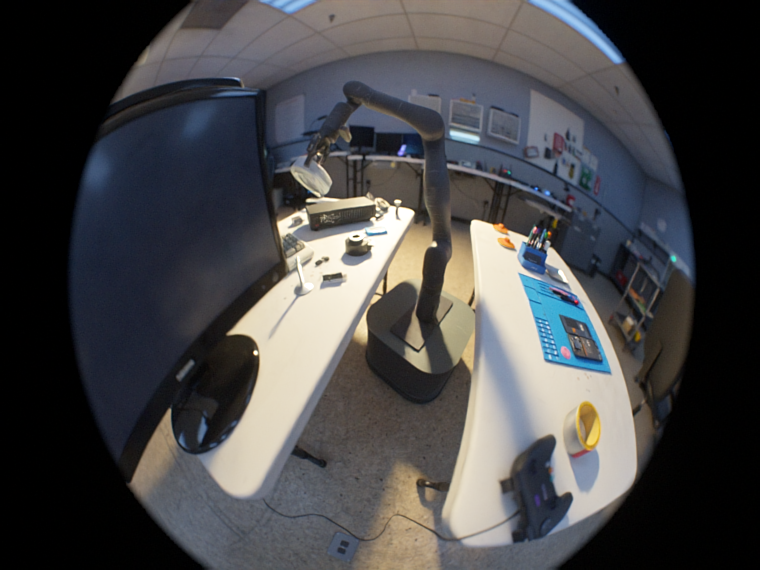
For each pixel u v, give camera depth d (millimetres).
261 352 281
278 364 269
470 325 776
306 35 1017
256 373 240
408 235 2292
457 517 99
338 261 534
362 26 1018
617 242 1502
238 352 255
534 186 2103
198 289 155
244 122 156
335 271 493
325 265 515
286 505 334
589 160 1294
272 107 2610
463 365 929
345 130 478
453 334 738
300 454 418
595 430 91
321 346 309
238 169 178
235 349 258
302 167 514
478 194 2575
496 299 425
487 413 212
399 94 2107
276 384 240
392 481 486
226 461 118
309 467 500
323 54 1623
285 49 1195
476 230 825
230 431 154
